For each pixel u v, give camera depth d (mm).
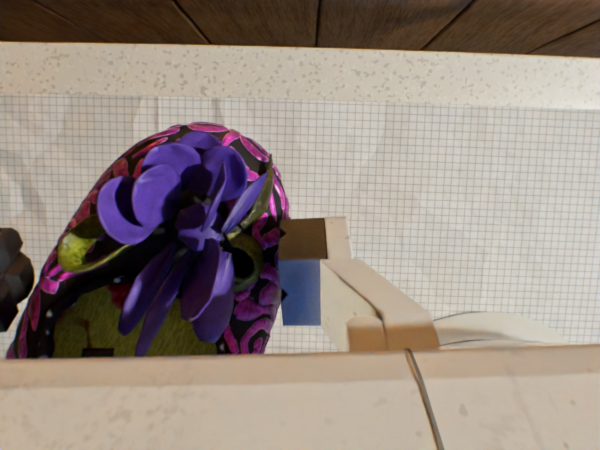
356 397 61
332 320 102
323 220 109
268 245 118
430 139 336
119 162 117
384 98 333
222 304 106
